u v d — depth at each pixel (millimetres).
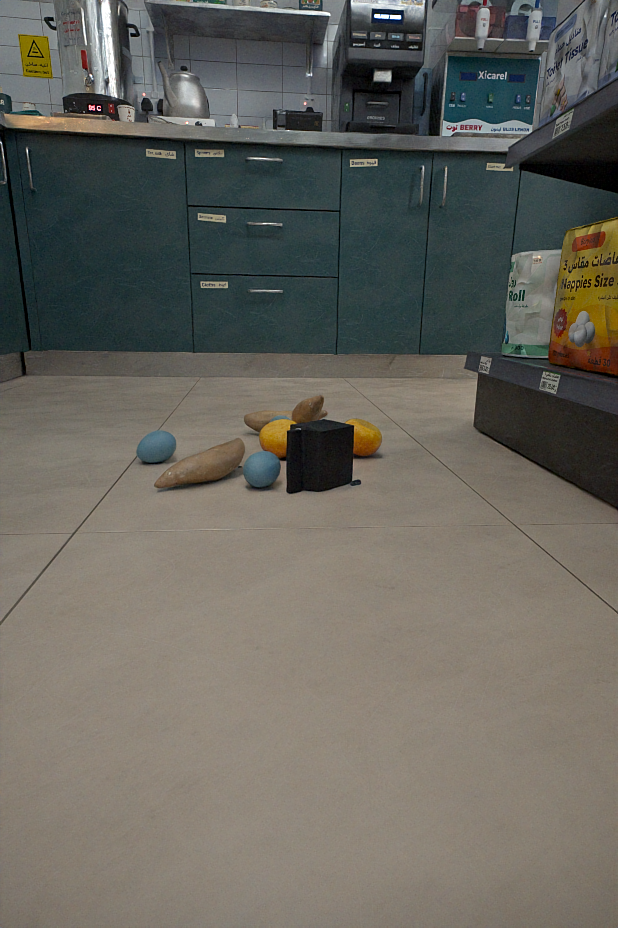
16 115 2077
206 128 2138
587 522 844
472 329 2453
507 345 1296
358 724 428
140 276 2281
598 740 419
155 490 955
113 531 782
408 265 2360
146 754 398
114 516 836
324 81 2674
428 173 2275
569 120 1060
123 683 471
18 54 2548
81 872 318
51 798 363
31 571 663
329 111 2708
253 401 1857
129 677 478
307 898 305
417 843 336
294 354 2463
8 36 2529
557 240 2387
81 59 2202
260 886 311
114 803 360
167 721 429
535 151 1188
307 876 316
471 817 354
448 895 308
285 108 2689
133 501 900
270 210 2259
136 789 370
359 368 2504
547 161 1309
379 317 2405
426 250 2356
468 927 293
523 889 313
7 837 338
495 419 1348
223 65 2623
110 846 332
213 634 541
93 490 950
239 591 622
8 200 2160
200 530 792
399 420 1583
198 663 497
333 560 702
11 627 550
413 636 543
